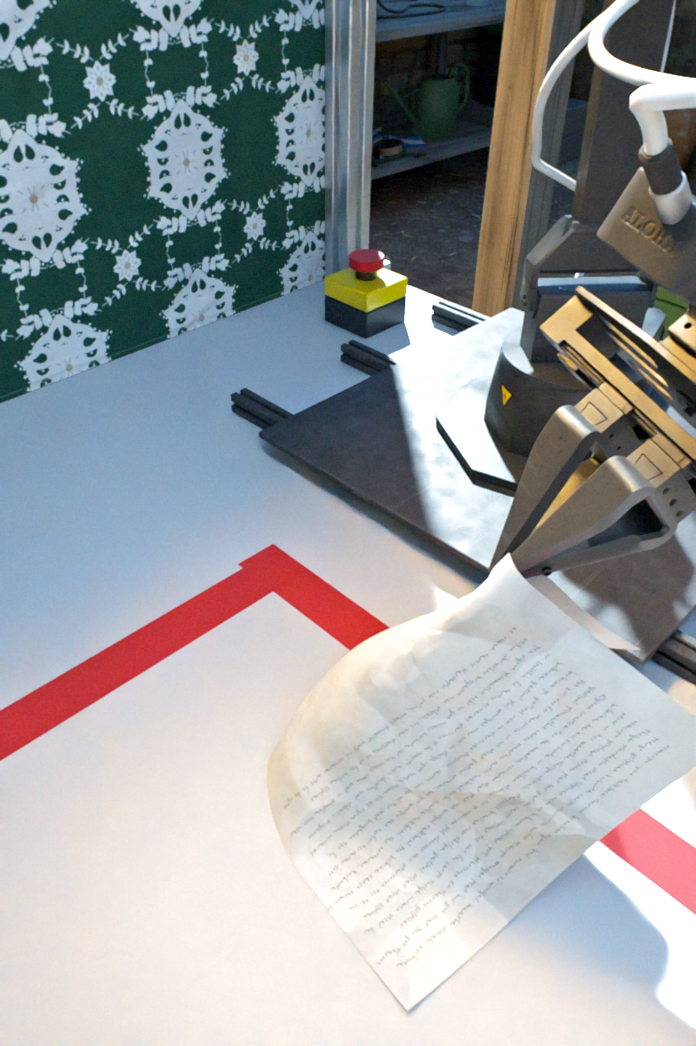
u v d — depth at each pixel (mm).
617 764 413
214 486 728
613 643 450
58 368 860
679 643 569
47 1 697
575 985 412
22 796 488
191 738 522
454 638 388
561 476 359
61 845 465
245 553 660
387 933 429
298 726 475
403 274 3156
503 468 695
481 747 418
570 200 3866
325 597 622
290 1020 397
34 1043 388
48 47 713
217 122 864
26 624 596
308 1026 396
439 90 3697
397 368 845
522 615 374
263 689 553
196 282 937
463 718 409
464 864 446
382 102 4044
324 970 415
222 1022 396
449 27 3206
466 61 4337
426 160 3570
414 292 1063
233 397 810
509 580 368
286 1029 394
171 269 905
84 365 880
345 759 449
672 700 394
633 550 366
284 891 447
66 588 625
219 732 526
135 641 584
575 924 436
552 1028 397
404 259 3273
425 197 3860
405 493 681
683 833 477
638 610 580
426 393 807
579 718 402
